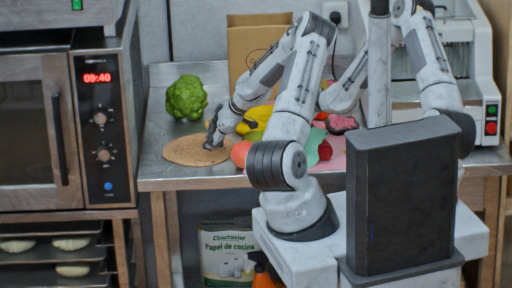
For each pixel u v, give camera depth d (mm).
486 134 3573
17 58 3307
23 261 3766
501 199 3822
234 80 3919
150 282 4494
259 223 3011
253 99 3365
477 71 3633
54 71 3331
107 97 3373
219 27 4054
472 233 2924
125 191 3509
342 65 4080
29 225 3786
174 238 4280
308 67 2983
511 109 3857
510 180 3928
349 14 4055
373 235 2725
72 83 3350
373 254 2747
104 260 3784
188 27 4049
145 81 4055
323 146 3539
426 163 2690
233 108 3436
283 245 2896
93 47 3320
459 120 2969
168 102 3826
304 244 2898
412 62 3122
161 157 3617
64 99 3370
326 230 2919
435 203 2745
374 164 2644
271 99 3955
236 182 3510
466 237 2920
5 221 3583
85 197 3513
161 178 3498
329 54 4117
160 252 3651
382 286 2775
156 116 3876
